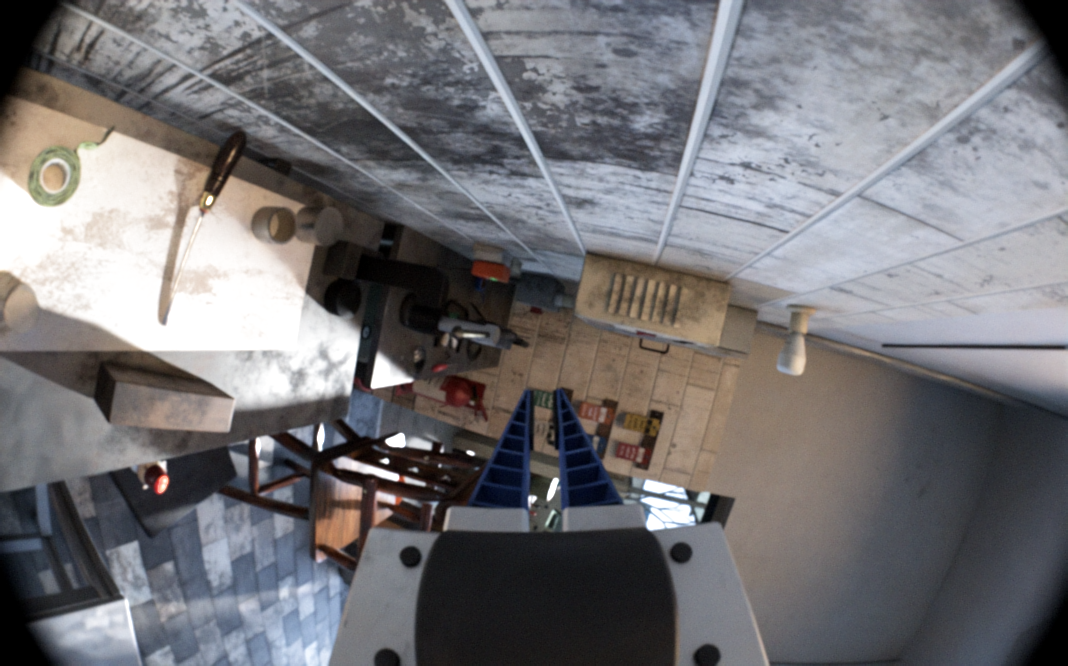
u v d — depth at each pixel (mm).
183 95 235
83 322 210
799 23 108
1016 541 739
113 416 218
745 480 1508
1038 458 763
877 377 1356
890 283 365
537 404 1680
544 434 1671
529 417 172
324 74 227
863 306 511
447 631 57
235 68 204
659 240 531
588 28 158
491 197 509
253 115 298
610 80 202
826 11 94
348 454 1062
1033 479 760
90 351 222
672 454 1574
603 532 81
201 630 944
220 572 1109
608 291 725
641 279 708
